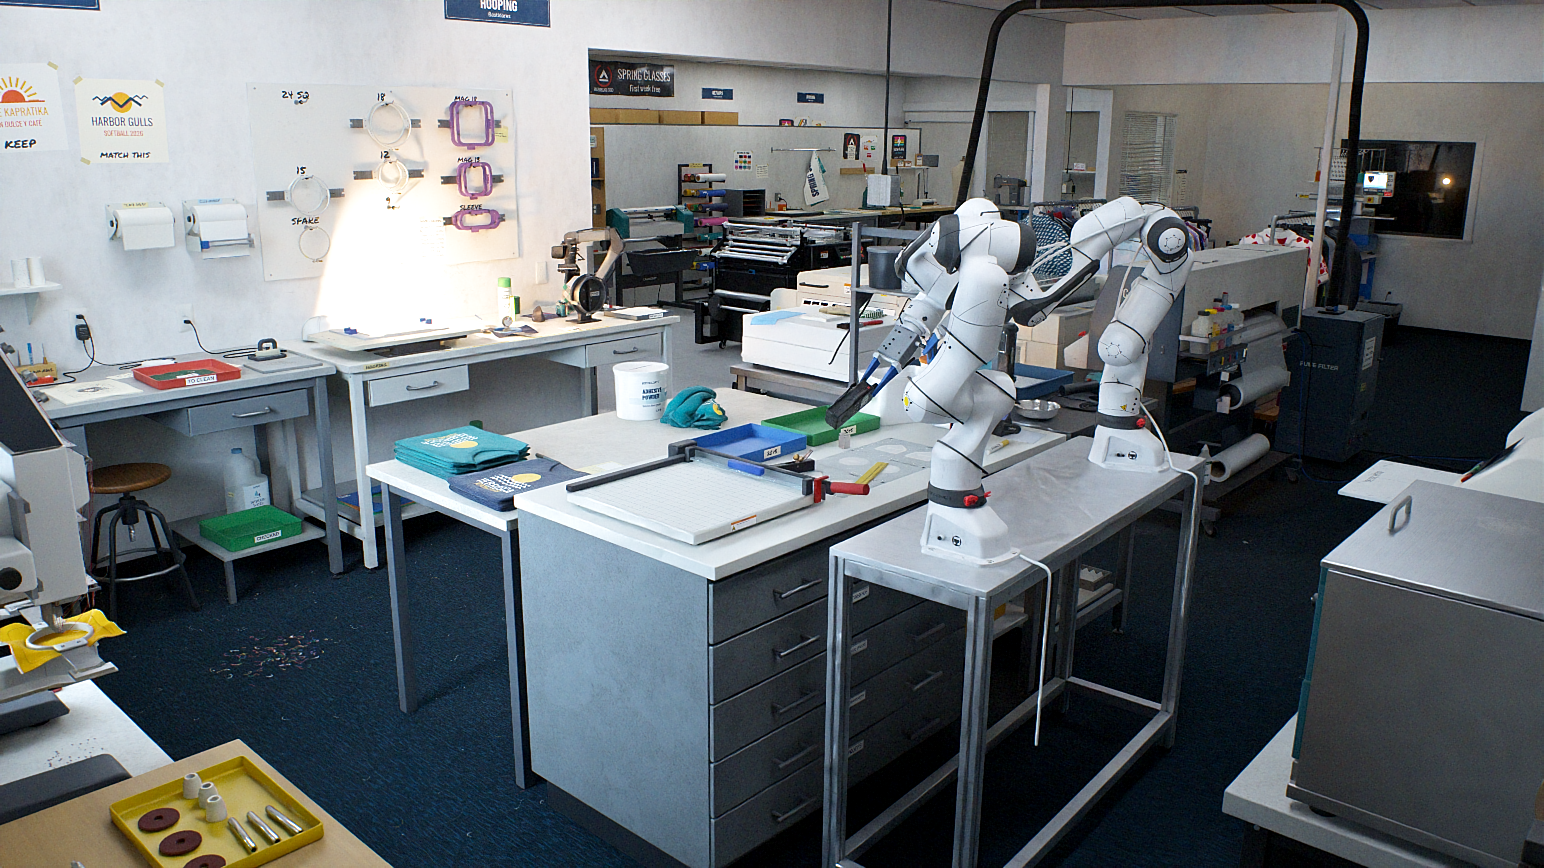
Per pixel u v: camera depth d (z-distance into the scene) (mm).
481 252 5706
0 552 1617
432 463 3356
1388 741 1615
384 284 5355
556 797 3100
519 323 5517
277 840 1464
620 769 2835
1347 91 11091
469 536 5223
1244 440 5849
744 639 2591
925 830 3038
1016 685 3852
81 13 4206
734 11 6707
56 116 4209
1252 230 11973
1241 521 5518
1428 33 7731
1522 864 641
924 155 17618
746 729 2655
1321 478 6206
